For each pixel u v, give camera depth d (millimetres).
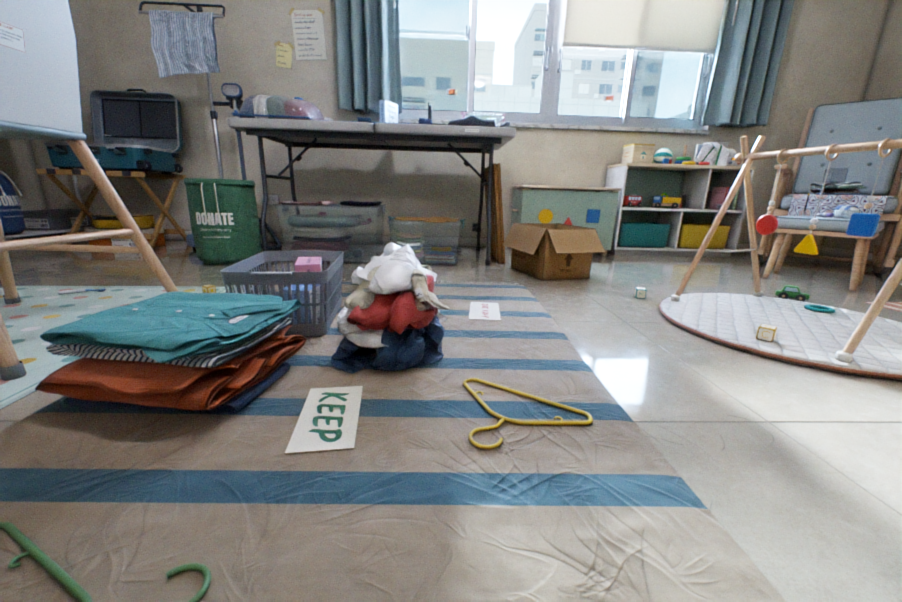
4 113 912
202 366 650
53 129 1025
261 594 397
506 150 2931
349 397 775
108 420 682
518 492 544
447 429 684
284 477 559
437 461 602
